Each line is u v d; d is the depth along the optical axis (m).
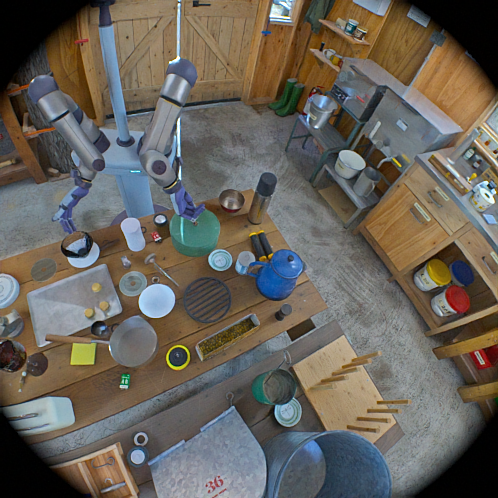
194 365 0.843
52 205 1.860
